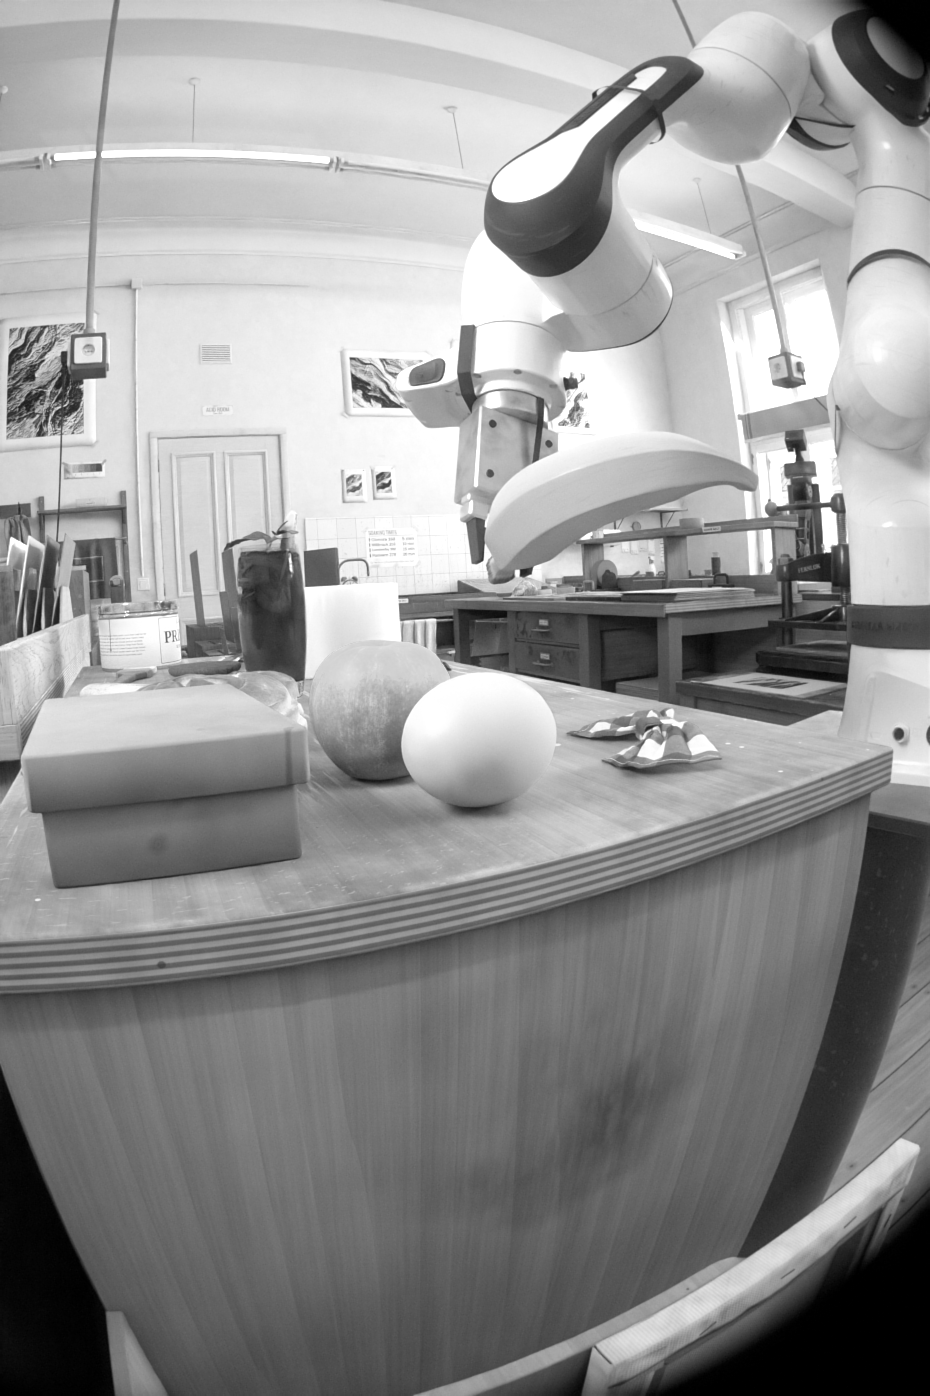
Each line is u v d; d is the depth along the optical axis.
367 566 5.059
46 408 4.876
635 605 2.280
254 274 5.229
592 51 2.823
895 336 0.391
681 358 6.068
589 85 2.861
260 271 5.240
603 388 6.121
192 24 2.360
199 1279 0.244
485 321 0.519
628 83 0.401
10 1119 0.496
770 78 0.386
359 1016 0.256
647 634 2.777
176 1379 0.243
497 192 0.427
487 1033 0.273
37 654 0.850
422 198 4.768
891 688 0.472
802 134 0.488
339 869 0.273
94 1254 0.230
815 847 0.327
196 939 0.230
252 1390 0.256
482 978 0.270
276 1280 0.255
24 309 4.773
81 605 2.261
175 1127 0.239
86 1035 0.228
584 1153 0.298
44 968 0.216
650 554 6.323
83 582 2.259
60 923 0.226
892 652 0.478
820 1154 0.496
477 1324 0.294
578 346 0.542
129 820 0.264
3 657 0.647
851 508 0.520
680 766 0.367
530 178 0.406
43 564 1.662
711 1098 0.323
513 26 2.691
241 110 3.502
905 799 0.412
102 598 4.993
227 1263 0.248
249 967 0.235
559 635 2.814
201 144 3.162
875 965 0.483
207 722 0.302
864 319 0.417
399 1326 0.278
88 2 2.180
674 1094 0.312
